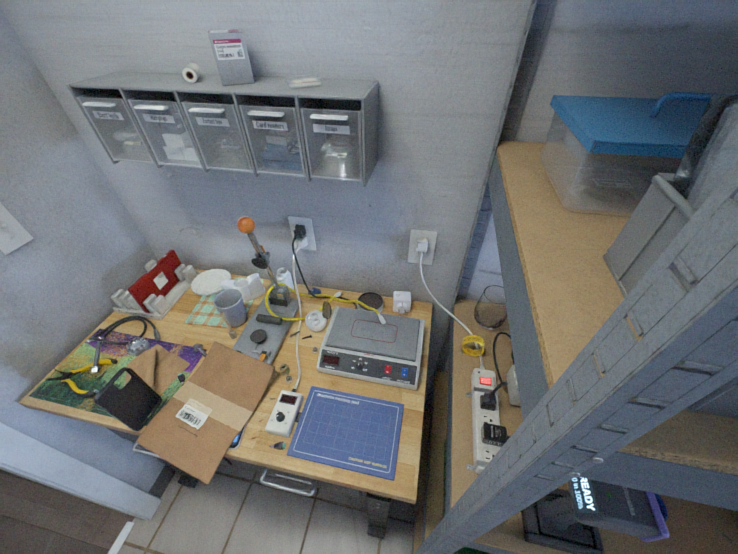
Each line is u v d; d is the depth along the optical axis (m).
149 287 0.981
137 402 0.725
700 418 0.232
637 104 0.466
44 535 1.272
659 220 0.289
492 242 0.827
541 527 0.545
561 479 0.277
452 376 0.799
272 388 0.813
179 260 1.088
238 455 0.697
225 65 0.582
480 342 0.786
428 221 0.823
